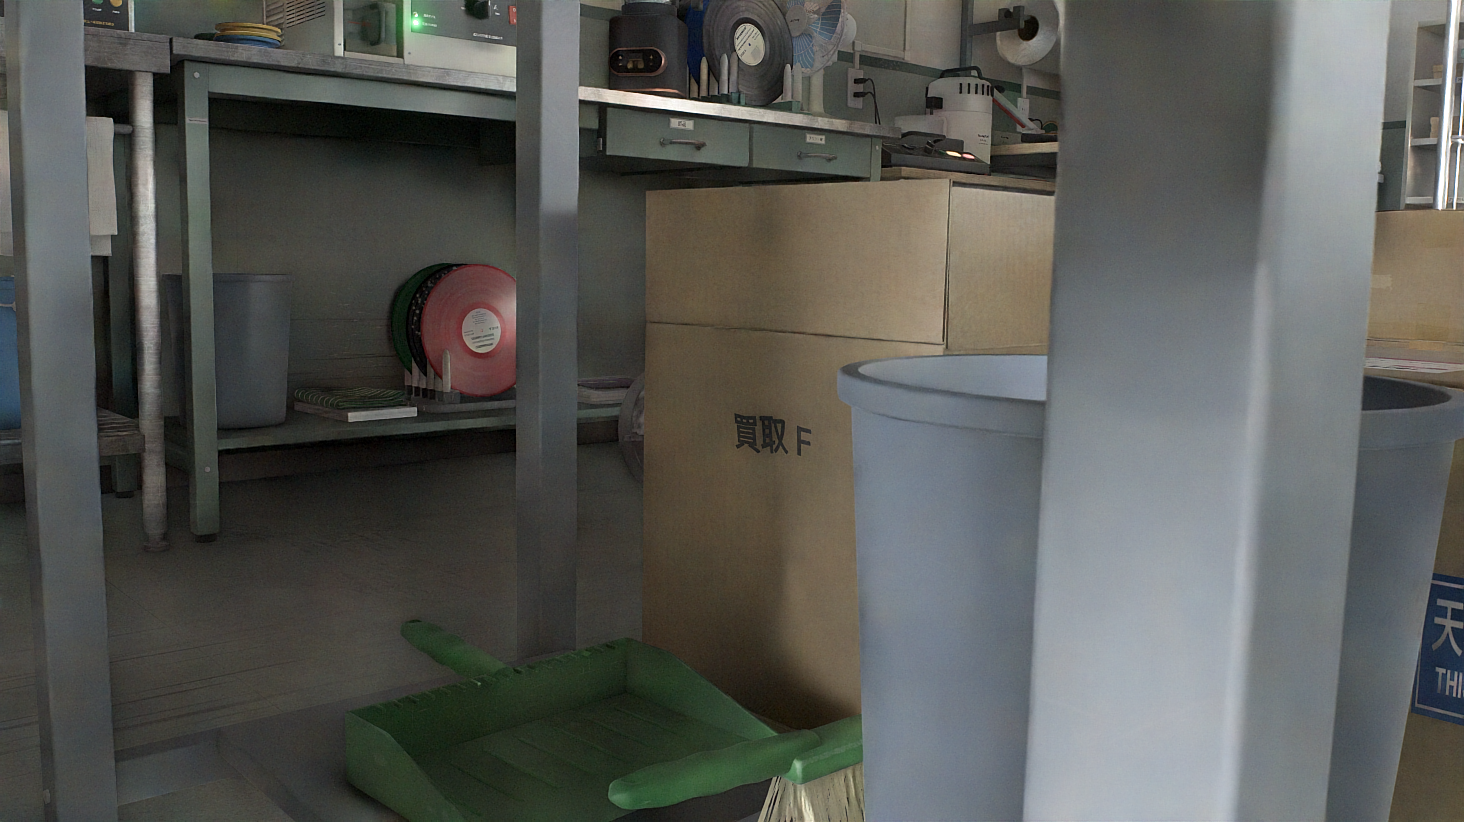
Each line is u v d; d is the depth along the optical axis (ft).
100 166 6.361
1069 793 0.704
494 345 9.205
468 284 9.054
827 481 3.303
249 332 7.762
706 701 2.986
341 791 2.591
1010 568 1.407
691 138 8.972
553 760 2.752
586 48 10.537
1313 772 0.696
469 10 7.880
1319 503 0.661
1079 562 0.689
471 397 9.727
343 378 9.394
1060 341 0.689
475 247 10.031
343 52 7.372
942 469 1.457
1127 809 0.676
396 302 9.184
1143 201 0.645
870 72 12.894
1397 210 6.457
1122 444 0.664
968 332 3.059
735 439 3.549
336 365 9.345
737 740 2.885
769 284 3.406
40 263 2.567
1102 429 0.673
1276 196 0.595
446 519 7.749
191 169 6.711
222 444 7.436
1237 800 0.634
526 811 2.490
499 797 2.554
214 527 7.000
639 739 2.875
